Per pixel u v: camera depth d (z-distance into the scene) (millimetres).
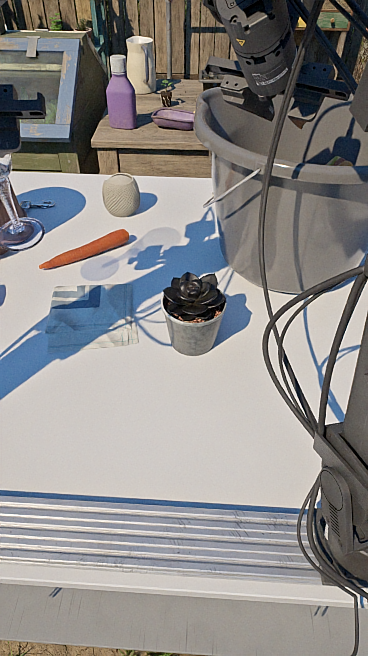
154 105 1494
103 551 423
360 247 649
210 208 917
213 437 534
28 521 442
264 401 572
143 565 414
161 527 439
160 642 888
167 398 575
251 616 921
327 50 426
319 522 429
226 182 617
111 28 3642
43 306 699
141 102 1513
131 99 1281
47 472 501
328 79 453
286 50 424
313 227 591
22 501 456
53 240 830
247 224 634
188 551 423
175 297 589
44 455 516
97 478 496
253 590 418
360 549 355
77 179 1004
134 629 903
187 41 3686
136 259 789
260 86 461
